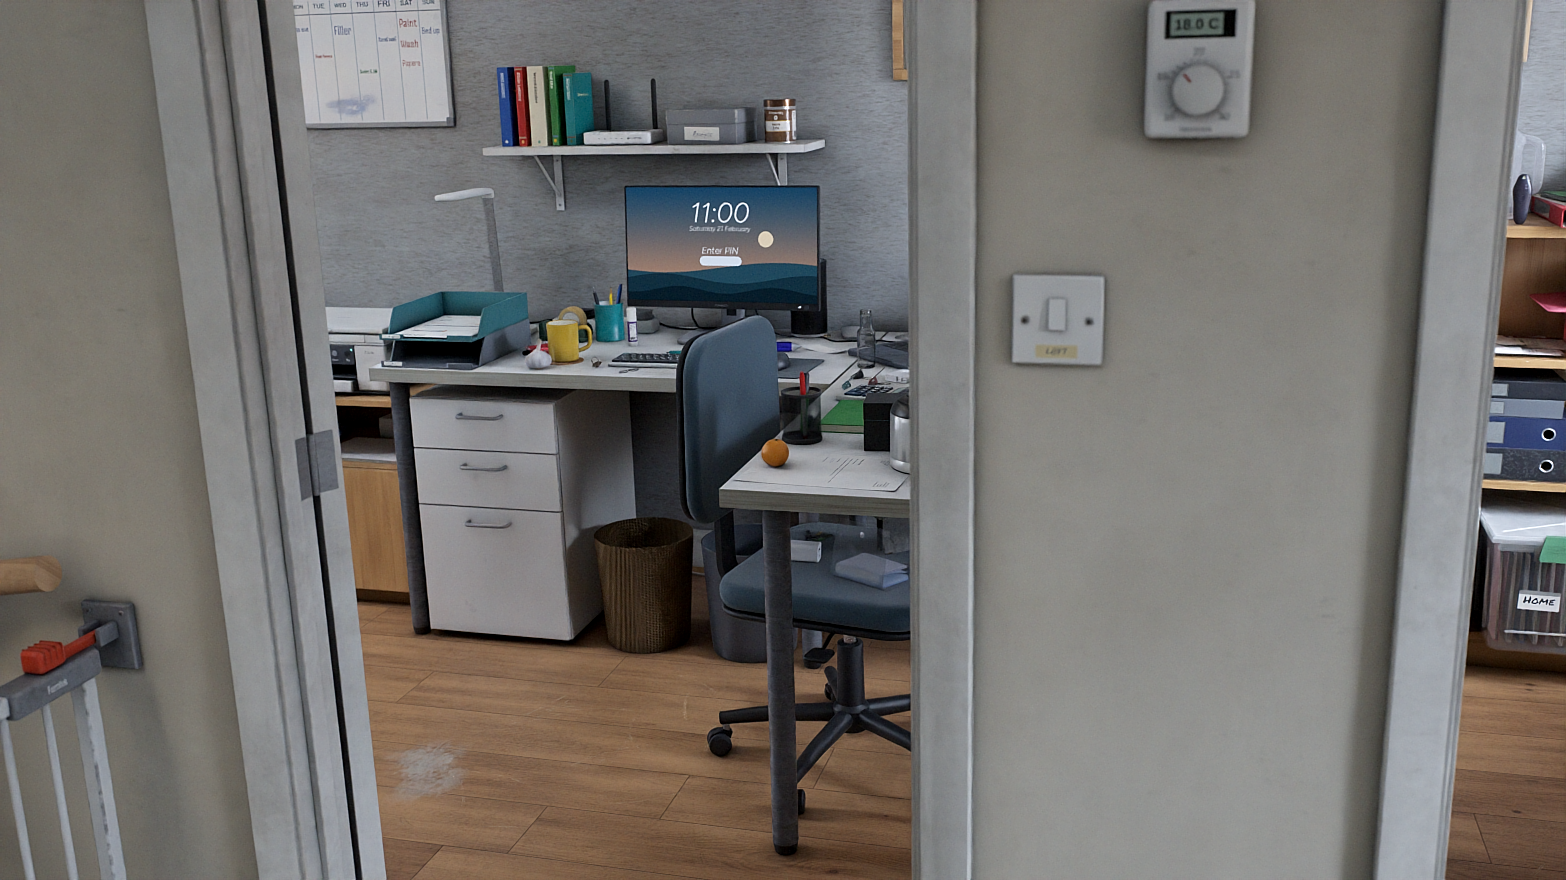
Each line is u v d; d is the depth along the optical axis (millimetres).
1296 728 1430
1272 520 1386
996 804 1537
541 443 3632
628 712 3385
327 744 1826
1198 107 1275
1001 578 1473
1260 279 1335
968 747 1512
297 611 1755
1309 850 1457
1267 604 1407
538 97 3907
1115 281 1370
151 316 1670
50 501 1776
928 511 1466
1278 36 1280
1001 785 1530
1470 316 1285
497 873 2728
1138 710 1469
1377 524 1361
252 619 1725
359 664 1881
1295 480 1371
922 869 1571
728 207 3787
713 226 3808
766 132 3787
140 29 1582
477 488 3713
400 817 2941
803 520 3500
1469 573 1379
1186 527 1410
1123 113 1331
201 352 1646
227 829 1830
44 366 1728
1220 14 1262
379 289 4375
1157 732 1469
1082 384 1403
